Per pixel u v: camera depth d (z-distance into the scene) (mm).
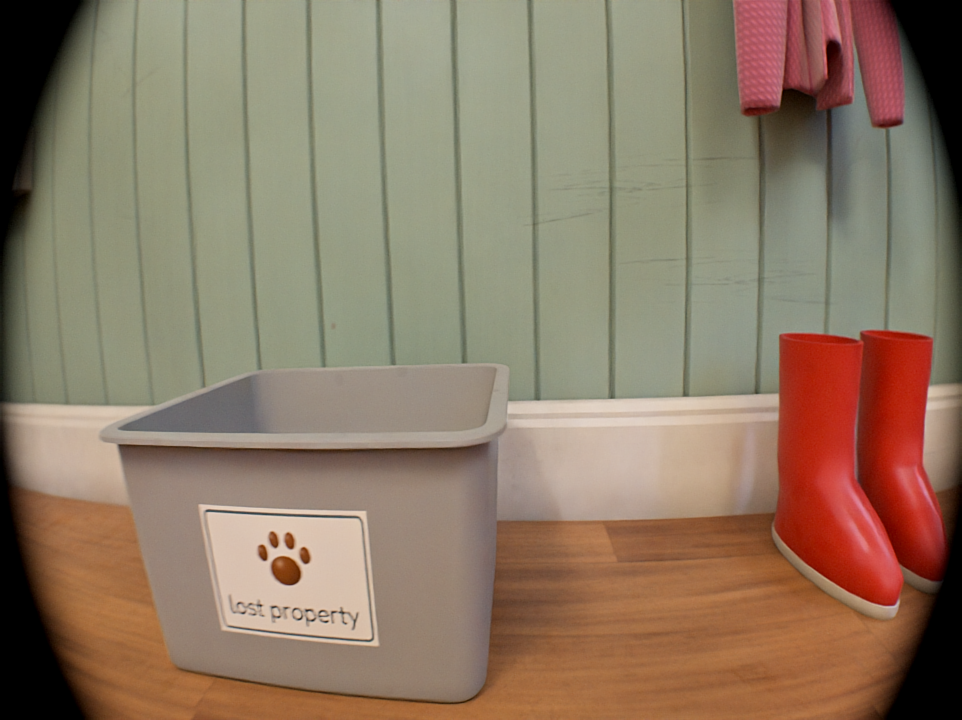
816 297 510
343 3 513
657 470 534
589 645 356
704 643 345
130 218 565
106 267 576
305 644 307
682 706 292
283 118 534
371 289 550
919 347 381
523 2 498
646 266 522
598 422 534
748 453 523
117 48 539
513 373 549
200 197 554
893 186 485
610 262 527
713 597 397
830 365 385
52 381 607
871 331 463
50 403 612
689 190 511
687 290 525
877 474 417
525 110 512
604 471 539
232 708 298
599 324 534
